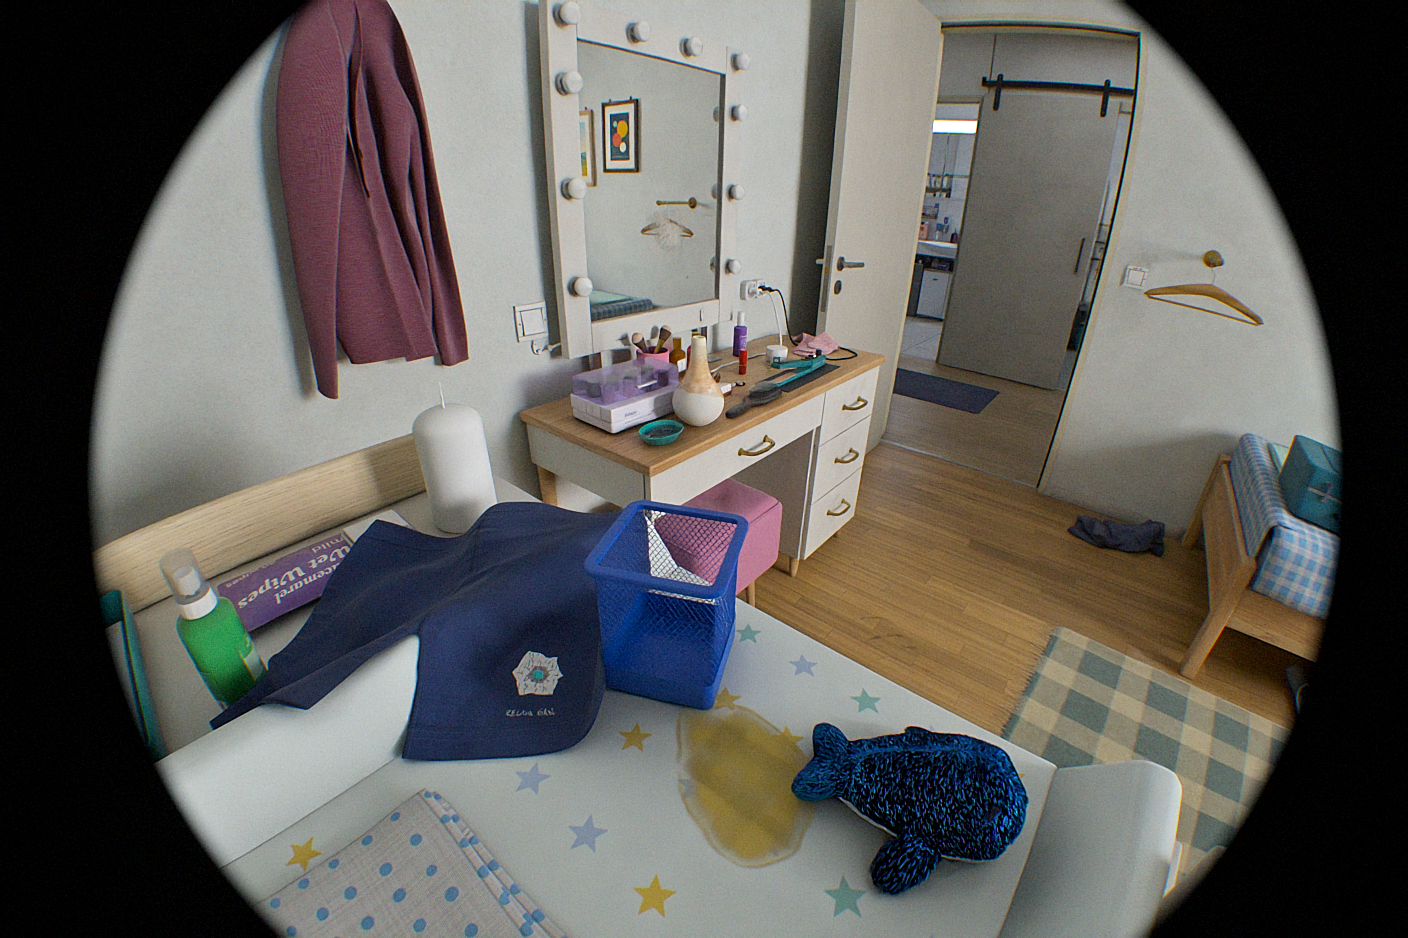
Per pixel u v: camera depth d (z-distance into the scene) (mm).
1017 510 2437
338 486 568
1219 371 1939
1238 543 1458
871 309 2358
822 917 251
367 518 599
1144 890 215
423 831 271
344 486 573
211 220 731
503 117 1056
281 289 855
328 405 981
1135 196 1924
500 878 259
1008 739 1367
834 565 2042
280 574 472
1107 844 248
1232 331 1861
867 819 288
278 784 276
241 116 703
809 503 1791
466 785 308
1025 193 3677
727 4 1395
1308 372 1698
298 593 455
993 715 1444
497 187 1102
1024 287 3918
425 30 875
